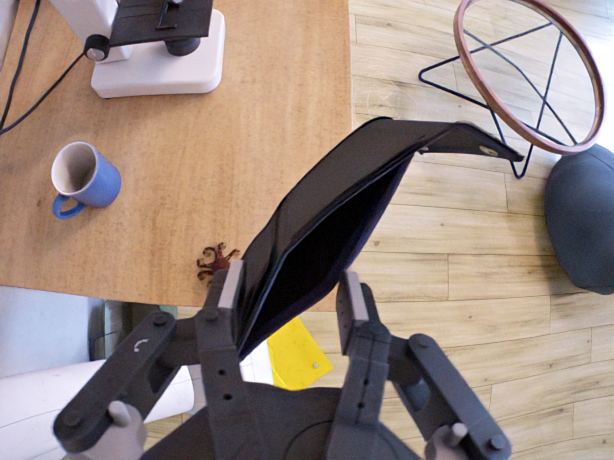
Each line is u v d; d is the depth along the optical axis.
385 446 0.083
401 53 1.477
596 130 1.097
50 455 0.649
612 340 1.402
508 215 1.413
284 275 0.198
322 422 0.089
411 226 1.341
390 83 1.438
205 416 0.085
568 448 1.276
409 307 1.289
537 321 1.354
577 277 1.240
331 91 0.566
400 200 1.353
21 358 0.596
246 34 0.566
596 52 1.736
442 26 1.550
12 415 0.244
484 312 1.326
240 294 0.144
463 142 0.163
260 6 0.580
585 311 1.402
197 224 0.503
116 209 0.489
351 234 0.170
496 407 1.266
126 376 0.089
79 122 0.501
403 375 0.123
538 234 1.423
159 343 0.104
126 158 0.503
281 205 0.231
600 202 1.086
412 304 1.292
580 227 1.159
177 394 0.375
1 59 0.512
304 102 0.556
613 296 1.444
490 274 1.356
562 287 1.401
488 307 1.332
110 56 0.461
